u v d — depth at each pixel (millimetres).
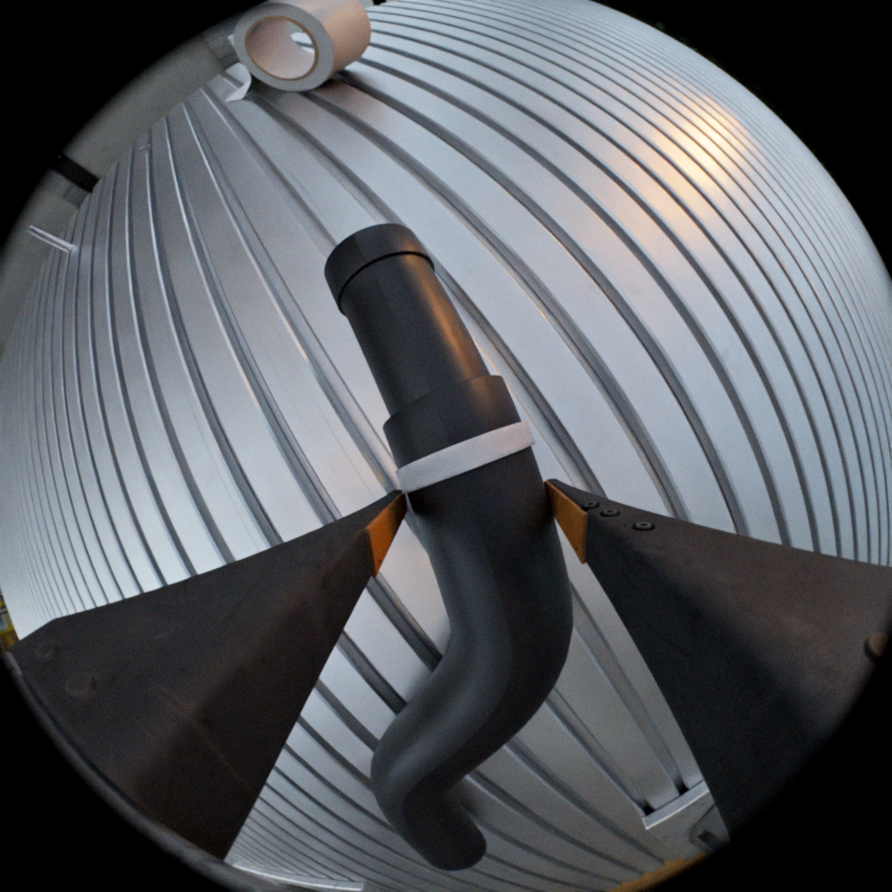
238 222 164
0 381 204
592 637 146
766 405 128
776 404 131
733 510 137
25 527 179
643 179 135
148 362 162
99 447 160
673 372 136
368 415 144
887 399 111
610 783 129
